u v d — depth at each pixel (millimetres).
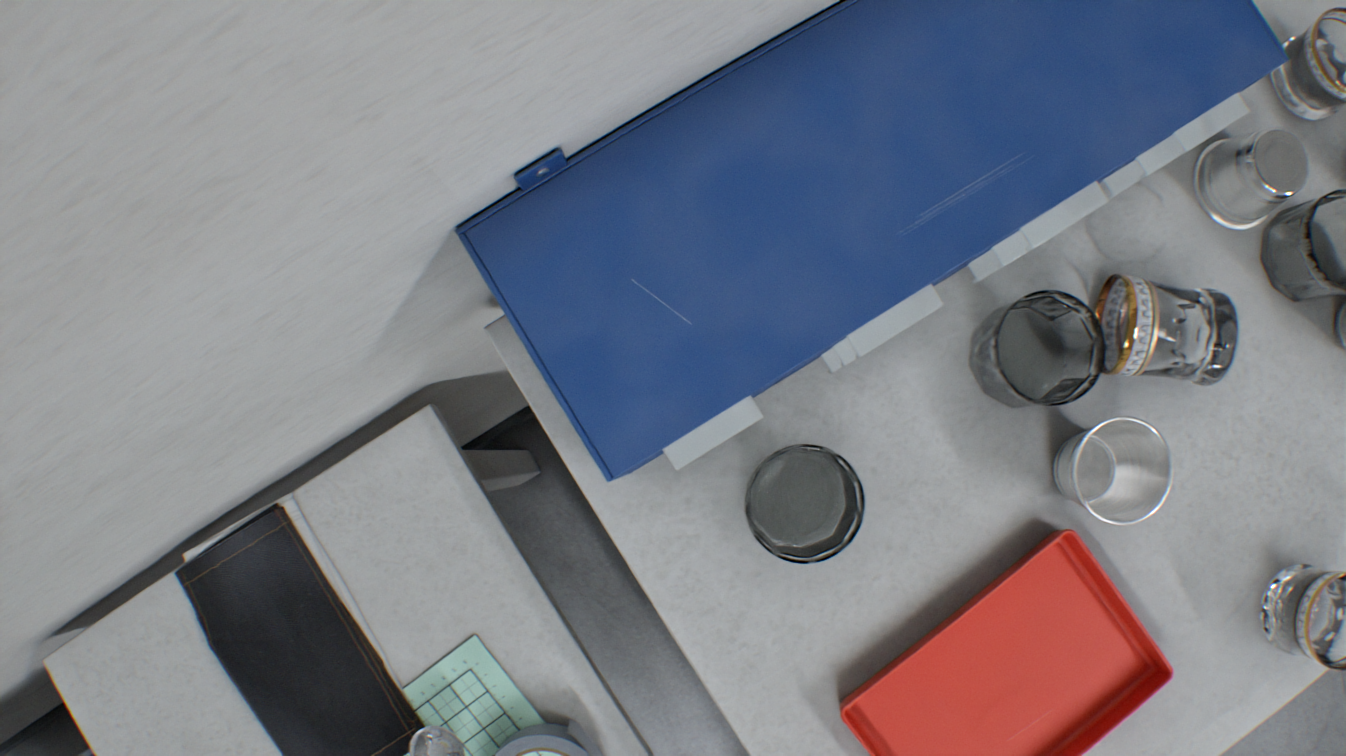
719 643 863
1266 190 795
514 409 1654
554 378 657
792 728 860
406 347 881
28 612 901
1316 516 868
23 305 397
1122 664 859
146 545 968
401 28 395
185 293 501
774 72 666
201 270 488
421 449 1049
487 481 1309
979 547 867
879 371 873
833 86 665
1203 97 666
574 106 588
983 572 866
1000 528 867
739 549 866
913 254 661
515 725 1034
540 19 459
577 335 658
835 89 665
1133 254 877
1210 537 867
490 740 1033
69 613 1028
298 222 510
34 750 1741
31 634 999
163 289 479
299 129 421
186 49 318
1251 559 866
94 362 502
